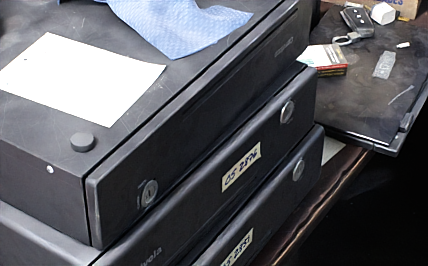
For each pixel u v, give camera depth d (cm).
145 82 88.7
